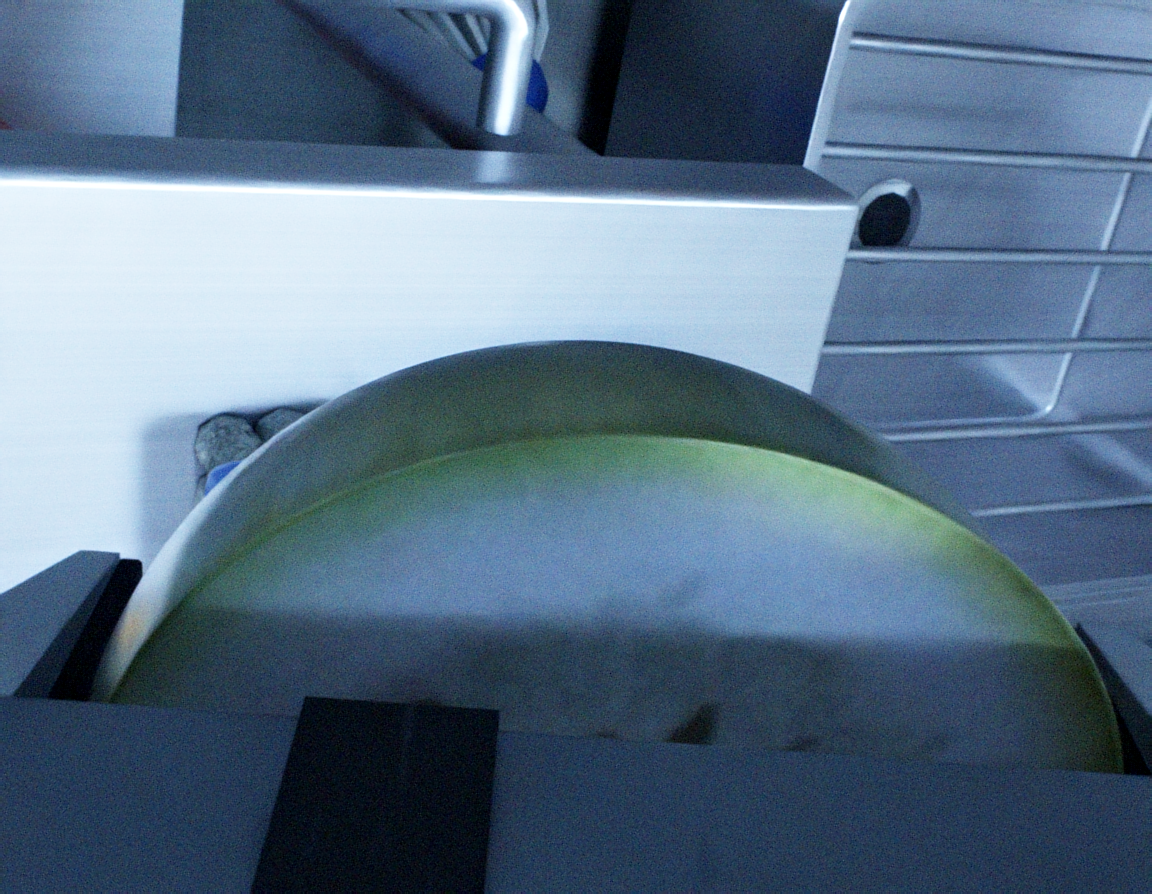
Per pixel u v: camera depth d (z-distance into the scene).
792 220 0.500
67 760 0.088
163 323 0.426
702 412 0.111
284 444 0.118
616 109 1.303
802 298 0.516
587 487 0.107
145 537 0.452
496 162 0.471
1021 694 0.120
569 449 0.106
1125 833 0.089
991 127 1.479
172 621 0.111
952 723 0.121
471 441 0.106
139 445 0.439
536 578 0.111
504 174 0.461
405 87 0.694
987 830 0.088
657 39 1.240
